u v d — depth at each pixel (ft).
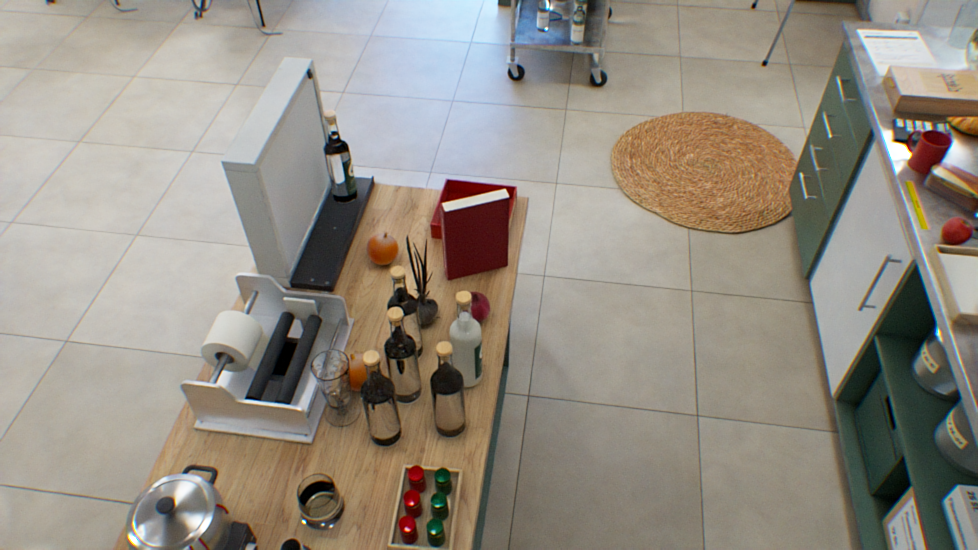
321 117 6.486
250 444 5.178
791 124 12.535
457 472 4.929
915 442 6.687
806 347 9.389
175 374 9.216
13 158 12.151
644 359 9.290
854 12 15.046
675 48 14.198
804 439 8.509
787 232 10.787
